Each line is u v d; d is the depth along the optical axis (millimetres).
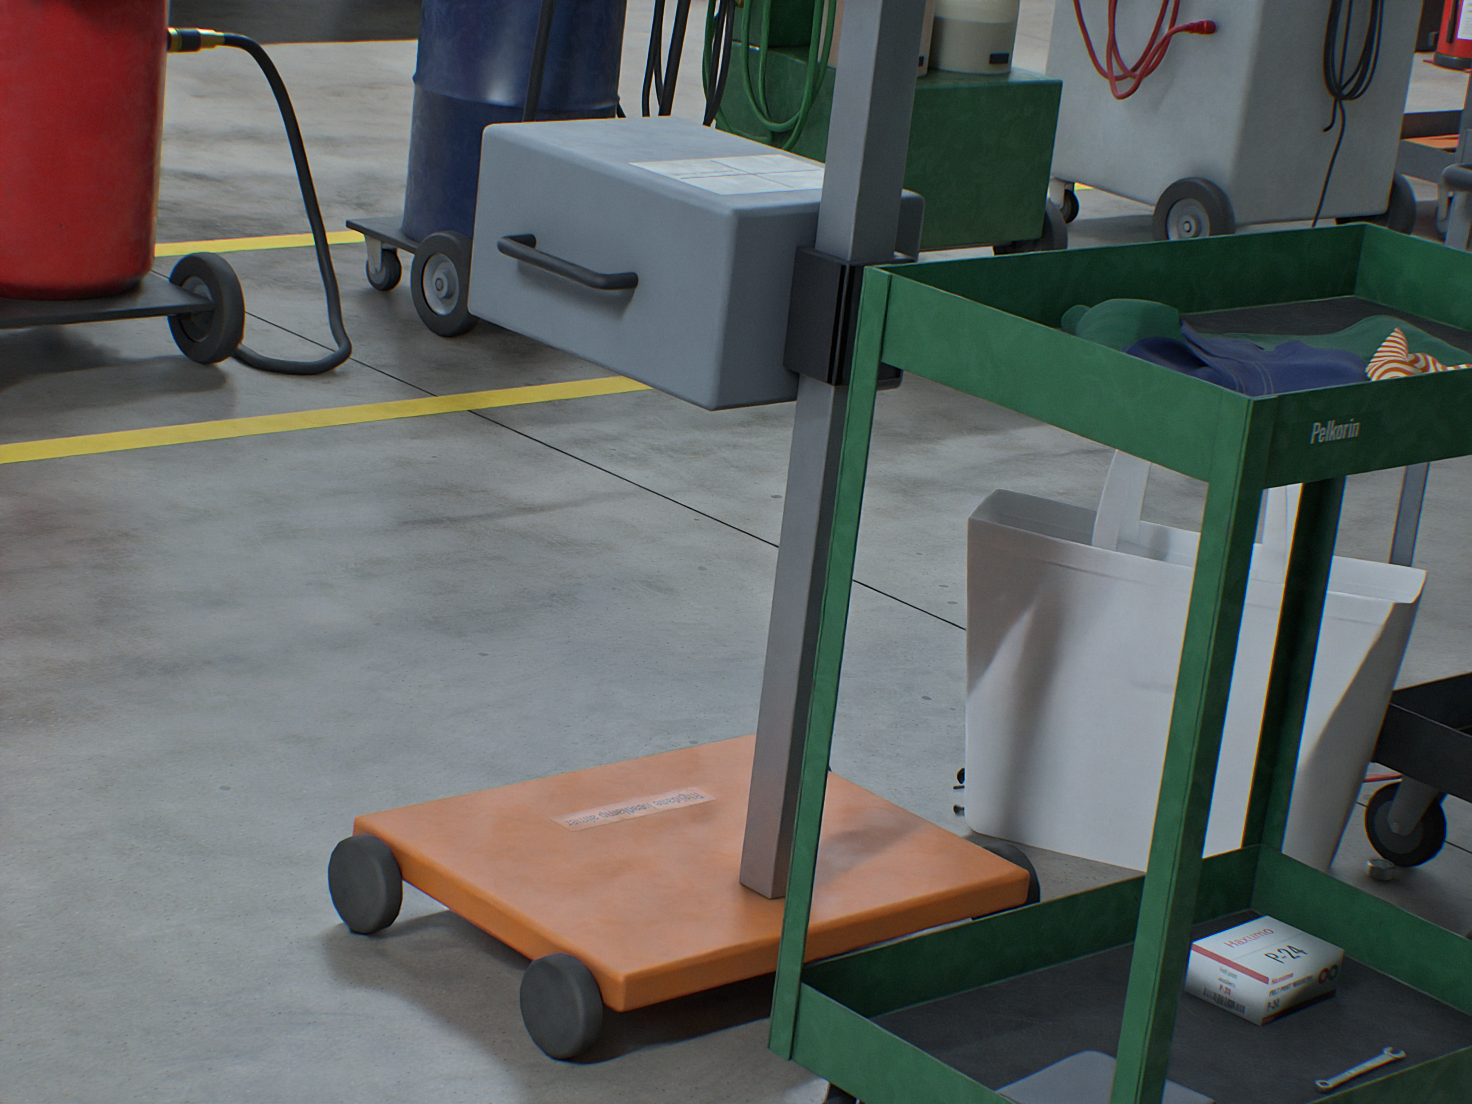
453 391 5484
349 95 7855
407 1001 3315
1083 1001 3170
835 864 3506
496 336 5857
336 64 8224
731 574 4726
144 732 3915
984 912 3519
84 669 4089
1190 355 2801
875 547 4923
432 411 5354
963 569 4868
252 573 4501
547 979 3216
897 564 4856
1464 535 5332
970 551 3818
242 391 5345
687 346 3236
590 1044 3206
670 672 4311
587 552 4749
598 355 3338
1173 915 2633
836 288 3196
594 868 3426
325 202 6730
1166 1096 2984
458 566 4626
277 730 3968
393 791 3828
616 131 3471
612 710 4156
